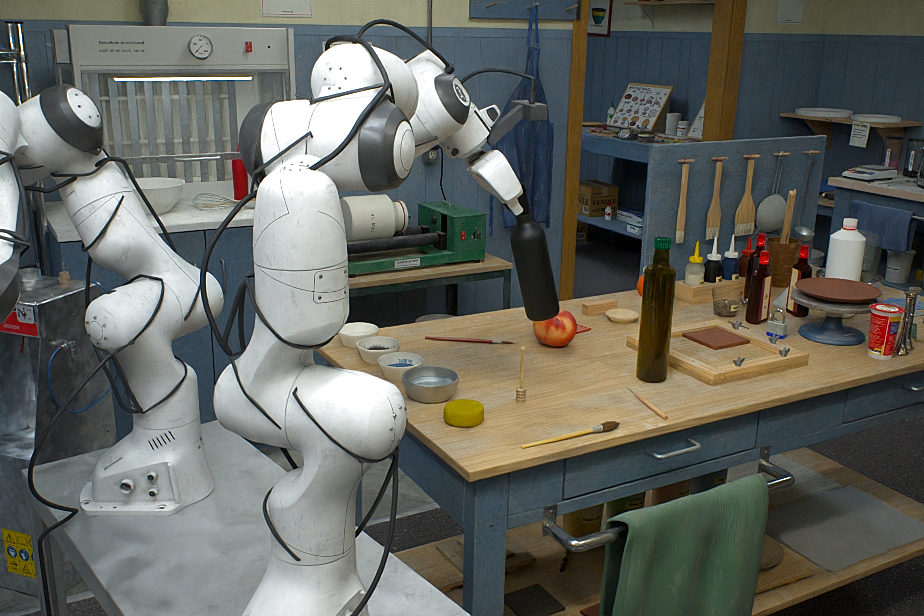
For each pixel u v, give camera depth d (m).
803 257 2.242
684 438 1.714
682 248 2.511
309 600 1.155
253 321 3.237
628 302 2.374
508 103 4.138
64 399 2.486
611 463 1.639
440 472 1.614
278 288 1.050
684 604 1.680
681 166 2.430
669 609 1.670
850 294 2.102
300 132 1.077
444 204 3.951
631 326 2.181
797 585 2.145
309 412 1.092
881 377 1.916
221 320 3.179
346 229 3.638
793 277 2.268
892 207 4.025
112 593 1.332
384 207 3.636
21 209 1.266
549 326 1.992
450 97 1.434
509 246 4.395
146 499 1.563
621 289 5.699
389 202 3.658
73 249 2.881
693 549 1.654
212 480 1.645
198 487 1.595
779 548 2.217
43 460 2.440
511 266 3.816
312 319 1.062
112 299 1.430
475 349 2.006
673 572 1.654
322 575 1.165
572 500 1.618
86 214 1.481
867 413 1.975
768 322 2.126
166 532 1.494
